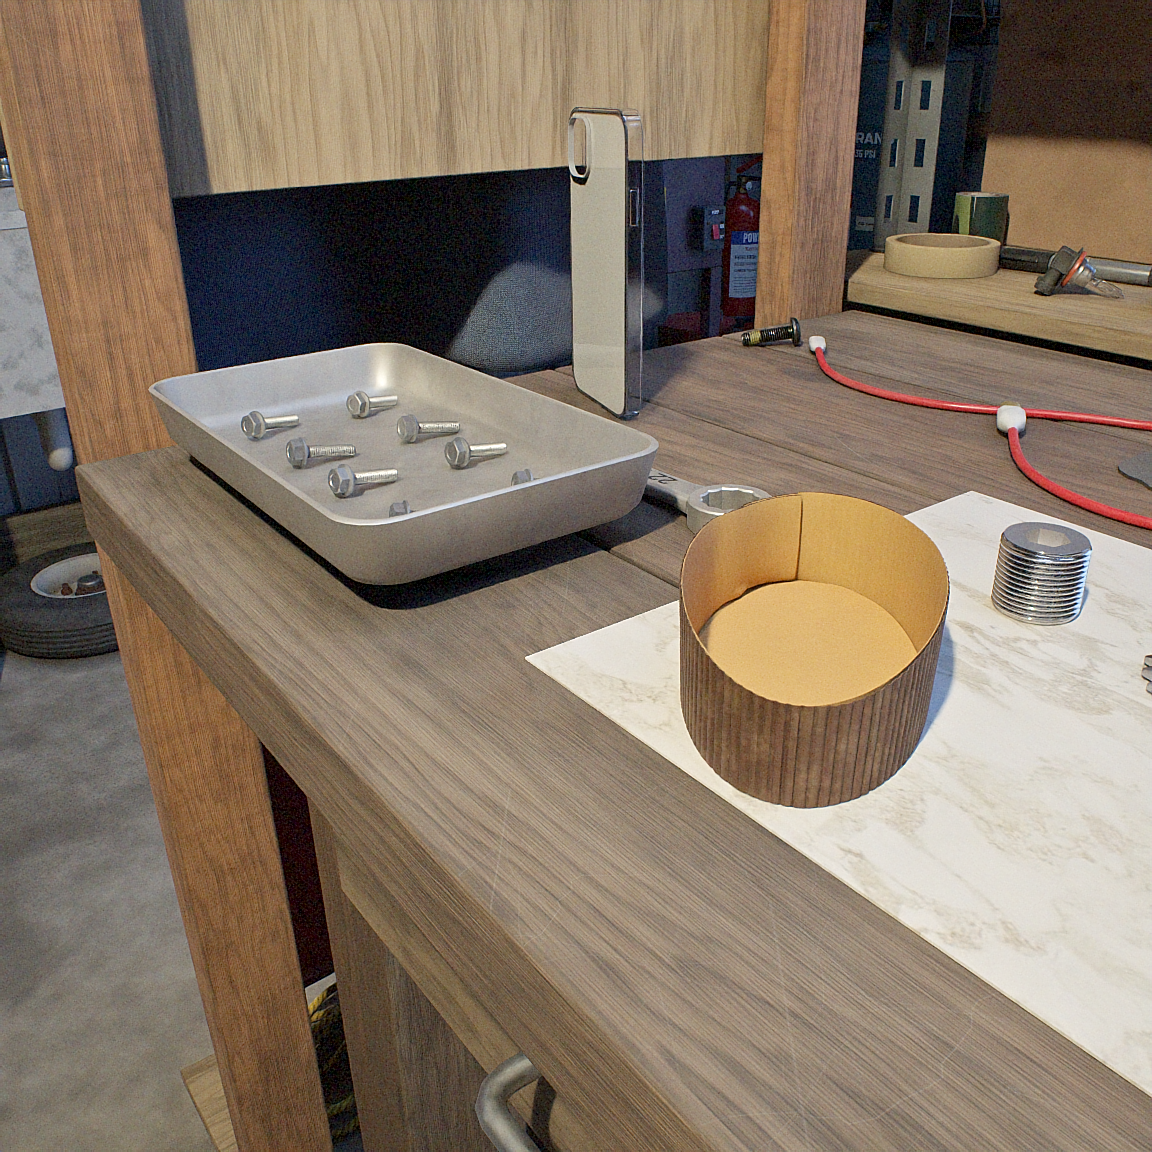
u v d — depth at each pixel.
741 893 0.248
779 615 0.369
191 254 0.652
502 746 0.304
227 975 0.703
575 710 0.321
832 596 0.381
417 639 0.363
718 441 0.552
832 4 0.740
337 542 0.361
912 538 0.349
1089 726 0.307
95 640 2.066
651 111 0.724
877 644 0.349
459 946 0.266
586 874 0.255
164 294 0.537
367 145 0.613
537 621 0.374
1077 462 0.516
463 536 0.373
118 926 1.423
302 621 0.376
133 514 0.472
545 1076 0.243
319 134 0.594
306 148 0.593
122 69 0.491
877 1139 0.189
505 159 0.670
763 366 0.692
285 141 0.585
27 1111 1.161
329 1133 0.812
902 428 0.568
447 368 0.544
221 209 0.662
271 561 0.423
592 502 0.405
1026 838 0.262
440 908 0.269
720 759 0.286
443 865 0.261
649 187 0.865
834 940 0.234
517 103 0.662
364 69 0.597
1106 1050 0.204
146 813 1.646
